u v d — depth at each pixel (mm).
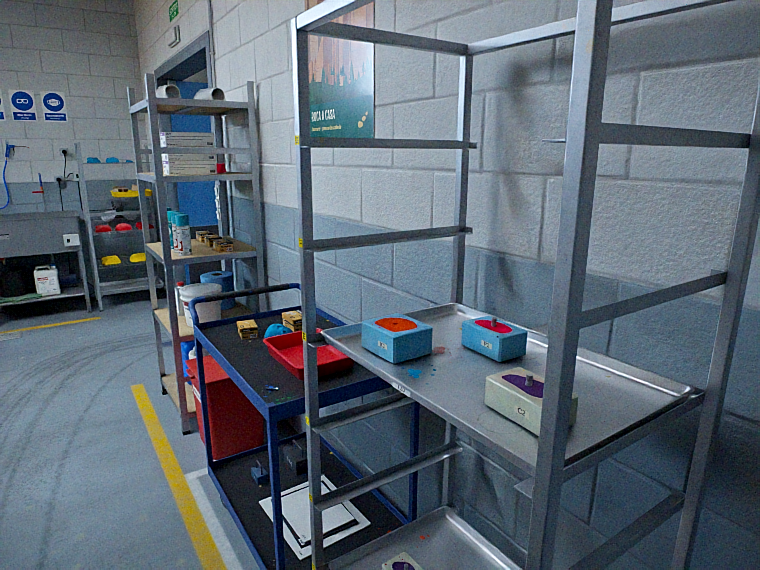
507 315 1282
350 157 1822
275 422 1297
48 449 2486
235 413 2401
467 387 876
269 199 2536
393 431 1832
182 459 2418
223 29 2773
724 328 781
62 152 4711
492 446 682
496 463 1396
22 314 4602
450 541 1347
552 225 1130
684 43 848
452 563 1273
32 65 4499
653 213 935
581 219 492
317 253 2158
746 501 863
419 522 1398
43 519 2002
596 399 832
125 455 2445
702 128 844
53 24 4520
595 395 846
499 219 1261
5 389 3121
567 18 1026
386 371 941
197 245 2788
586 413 787
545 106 1101
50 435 2611
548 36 975
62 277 4773
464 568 1257
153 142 2254
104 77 4833
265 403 1297
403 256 1630
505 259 1263
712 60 819
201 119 4571
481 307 1358
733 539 889
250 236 2854
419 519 1397
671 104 881
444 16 1324
